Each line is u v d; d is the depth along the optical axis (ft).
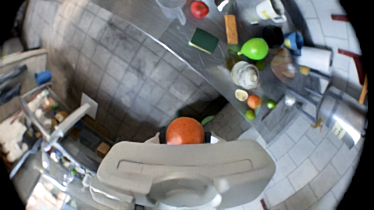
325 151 0.702
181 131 0.511
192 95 4.639
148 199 0.228
